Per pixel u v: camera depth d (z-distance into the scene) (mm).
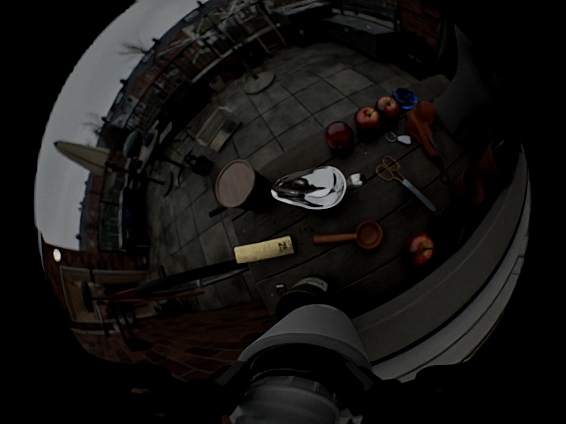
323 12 1159
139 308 2374
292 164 453
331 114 1373
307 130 1436
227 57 1872
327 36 1572
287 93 1642
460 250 175
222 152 1821
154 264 2110
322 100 1444
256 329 528
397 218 319
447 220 247
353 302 317
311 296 329
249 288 1347
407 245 261
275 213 444
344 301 327
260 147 1603
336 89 1409
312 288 264
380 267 316
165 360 261
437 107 278
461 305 115
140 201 2776
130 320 783
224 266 498
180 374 188
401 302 199
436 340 103
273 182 465
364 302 307
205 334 585
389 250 313
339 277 346
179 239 1866
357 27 967
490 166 140
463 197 199
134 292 2266
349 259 347
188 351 365
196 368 236
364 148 381
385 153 356
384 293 293
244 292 1358
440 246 254
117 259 1685
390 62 1191
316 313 137
